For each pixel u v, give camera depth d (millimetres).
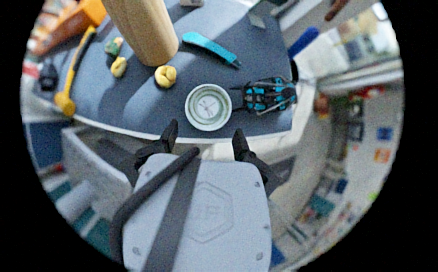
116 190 152
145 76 196
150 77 199
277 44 288
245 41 258
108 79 172
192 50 224
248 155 94
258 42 268
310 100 1086
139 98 189
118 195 149
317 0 113
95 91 159
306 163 996
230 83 234
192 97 198
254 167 68
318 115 1129
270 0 178
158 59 181
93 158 164
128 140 452
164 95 202
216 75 229
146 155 76
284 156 894
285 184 877
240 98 235
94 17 124
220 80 230
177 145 701
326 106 851
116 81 178
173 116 201
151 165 56
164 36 143
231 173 62
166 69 195
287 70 283
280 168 866
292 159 917
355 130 632
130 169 58
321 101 958
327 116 1240
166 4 223
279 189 850
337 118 1291
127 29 87
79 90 139
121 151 386
